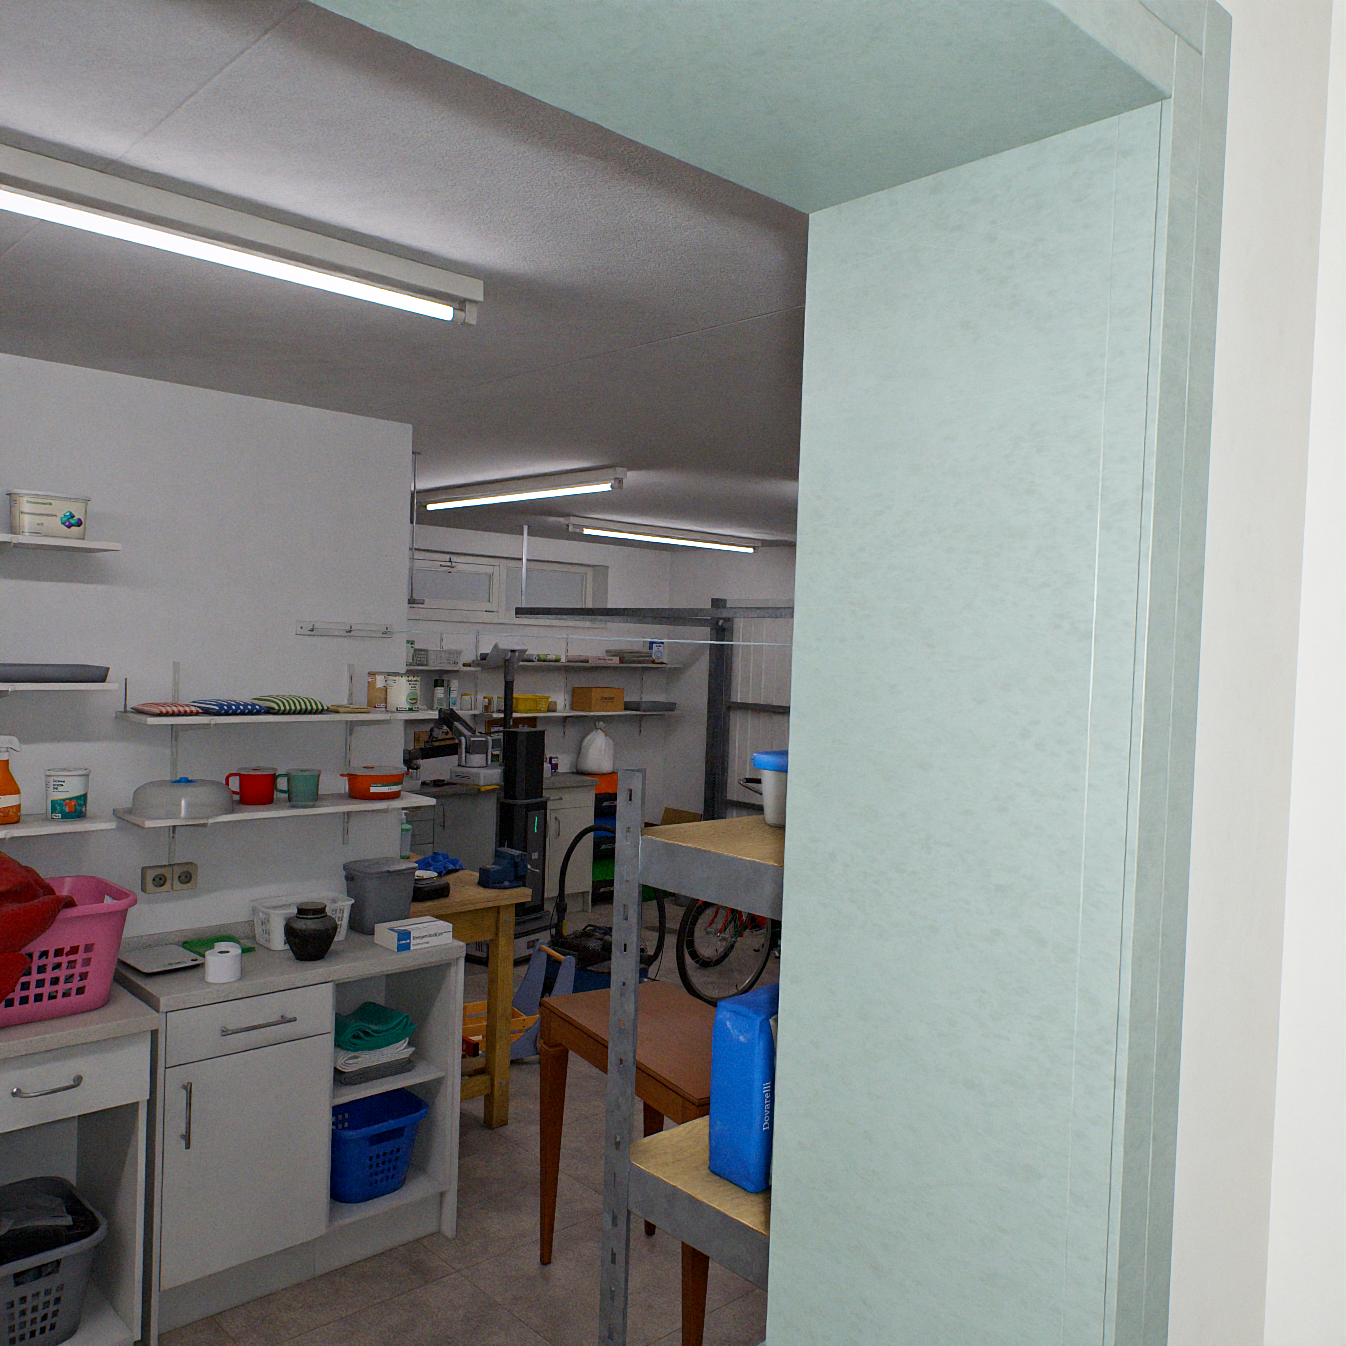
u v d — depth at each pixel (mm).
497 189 1783
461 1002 3541
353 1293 3251
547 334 2624
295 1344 3012
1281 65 659
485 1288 3299
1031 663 596
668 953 6899
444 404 3469
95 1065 2759
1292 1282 719
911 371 652
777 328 2506
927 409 644
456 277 2195
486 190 1788
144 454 3260
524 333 2623
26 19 1331
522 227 1944
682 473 4711
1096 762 571
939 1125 635
